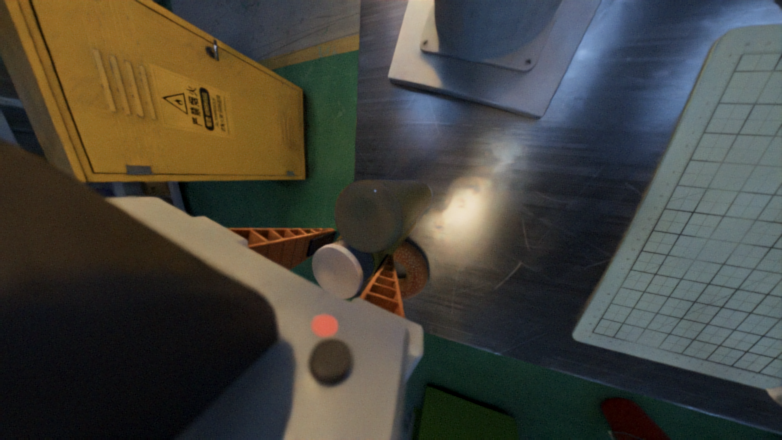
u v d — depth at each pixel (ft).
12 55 1.226
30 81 1.185
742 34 0.370
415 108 0.714
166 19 1.638
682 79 0.433
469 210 0.749
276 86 2.935
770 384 0.512
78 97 1.285
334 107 3.514
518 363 3.599
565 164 0.589
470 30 0.451
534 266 0.713
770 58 0.363
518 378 3.694
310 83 3.550
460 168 0.718
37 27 1.074
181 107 1.895
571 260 0.658
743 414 0.565
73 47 1.217
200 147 2.144
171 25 1.680
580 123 0.544
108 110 1.438
